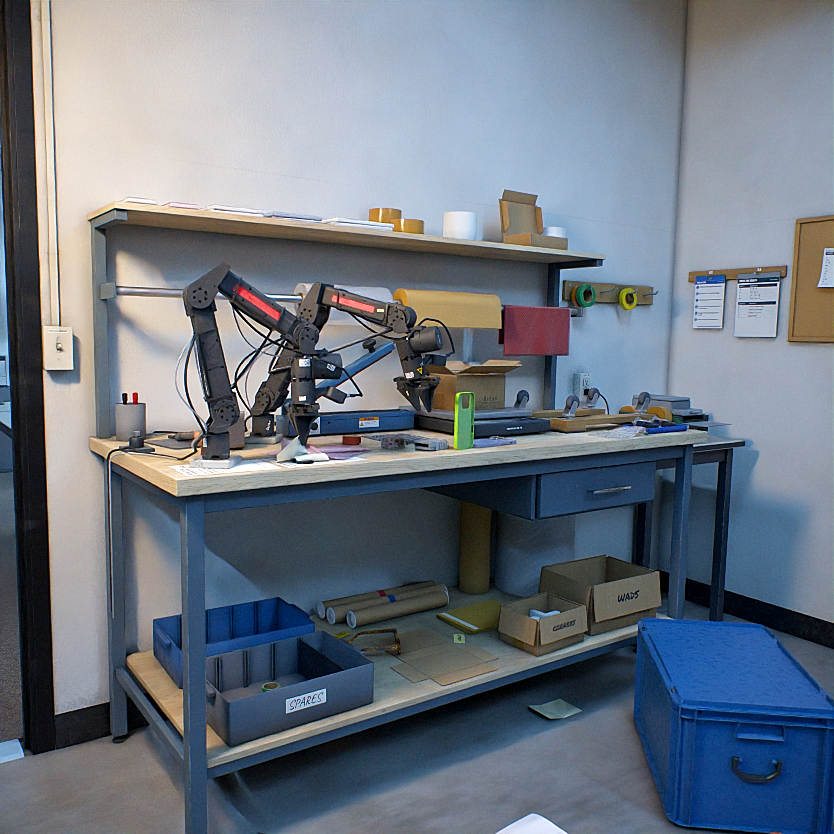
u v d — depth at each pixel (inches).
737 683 80.17
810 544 124.45
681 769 76.27
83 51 83.27
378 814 77.74
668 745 80.62
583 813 78.52
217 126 92.28
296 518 103.52
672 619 96.93
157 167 88.83
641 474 100.14
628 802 80.53
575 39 123.39
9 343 83.86
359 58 102.05
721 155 133.93
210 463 68.23
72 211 84.22
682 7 137.05
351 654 83.17
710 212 136.18
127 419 83.78
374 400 108.66
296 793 81.03
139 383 90.09
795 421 125.50
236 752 70.31
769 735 74.44
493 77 114.88
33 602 85.72
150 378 90.75
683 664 84.64
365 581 110.83
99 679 90.86
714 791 75.95
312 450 76.93
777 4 124.63
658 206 138.69
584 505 94.57
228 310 95.31
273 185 97.02
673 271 142.85
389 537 112.45
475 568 114.29
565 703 102.11
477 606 107.82
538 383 126.26
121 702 89.85
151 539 92.71
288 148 97.66
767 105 126.79
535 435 95.93
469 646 95.02
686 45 138.48
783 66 124.32
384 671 87.78
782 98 124.70
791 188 124.20
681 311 141.96
